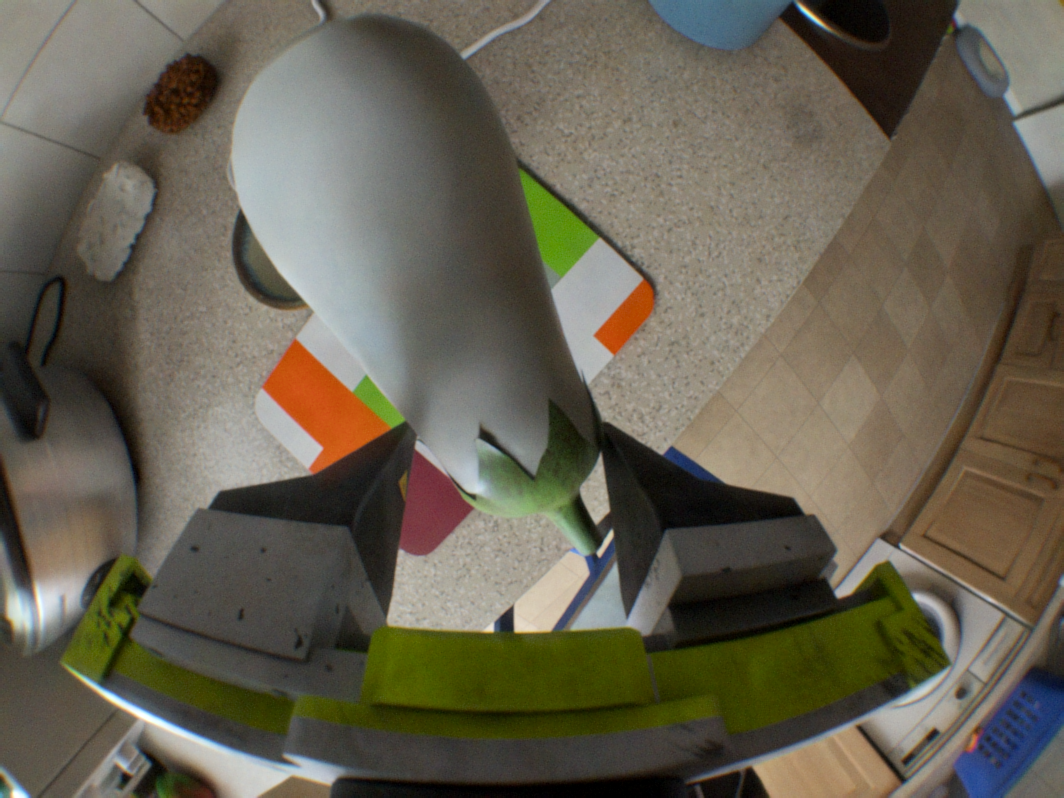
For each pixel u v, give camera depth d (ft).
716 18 0.727
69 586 0.589
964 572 2.797
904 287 4.006
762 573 0.223
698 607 0.228
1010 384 3.369
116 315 0.865
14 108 0.358
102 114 0.681
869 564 4.215
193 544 0.201
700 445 4.105
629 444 0.382
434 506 0.959
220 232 0.862
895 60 0.874
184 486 0.939
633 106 0.873
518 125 0.870
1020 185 3.881
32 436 0.536
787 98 0.877
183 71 0.698
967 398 4.199
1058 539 1.831
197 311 0.884
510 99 0.860
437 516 0.963
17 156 0.464
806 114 0.884
